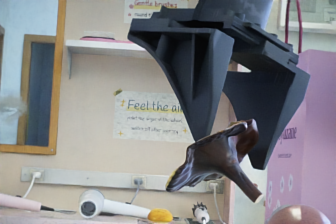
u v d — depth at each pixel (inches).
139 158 115.95
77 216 104.54
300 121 40.59
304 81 28.79
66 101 116.03
